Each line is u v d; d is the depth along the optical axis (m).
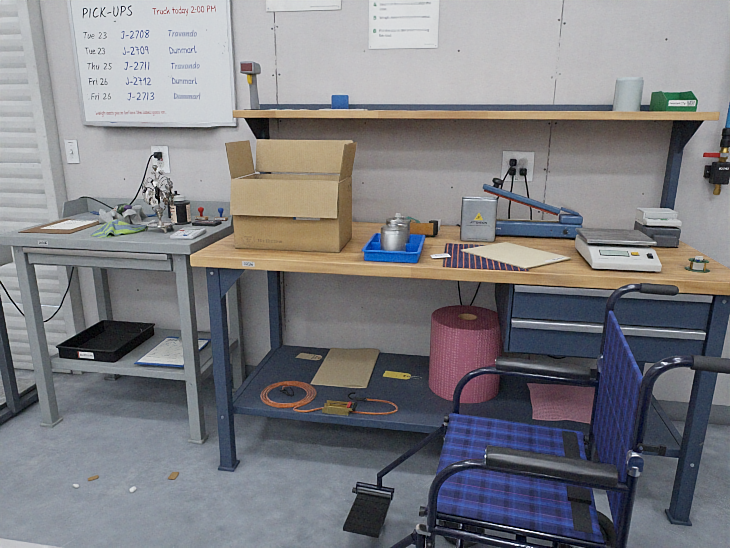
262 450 2.369
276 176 2.230
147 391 2.869
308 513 1.995
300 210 1.961
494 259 1.904
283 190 1.965
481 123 2.413
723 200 2.328
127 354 2.591
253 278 2.805
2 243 2.280
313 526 1.931
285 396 2.292
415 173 2.521
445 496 1.329
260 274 2.793
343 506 2.031
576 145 2.370
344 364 2.584
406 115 2.151
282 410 2.183
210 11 2.471
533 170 2.428
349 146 1.995
